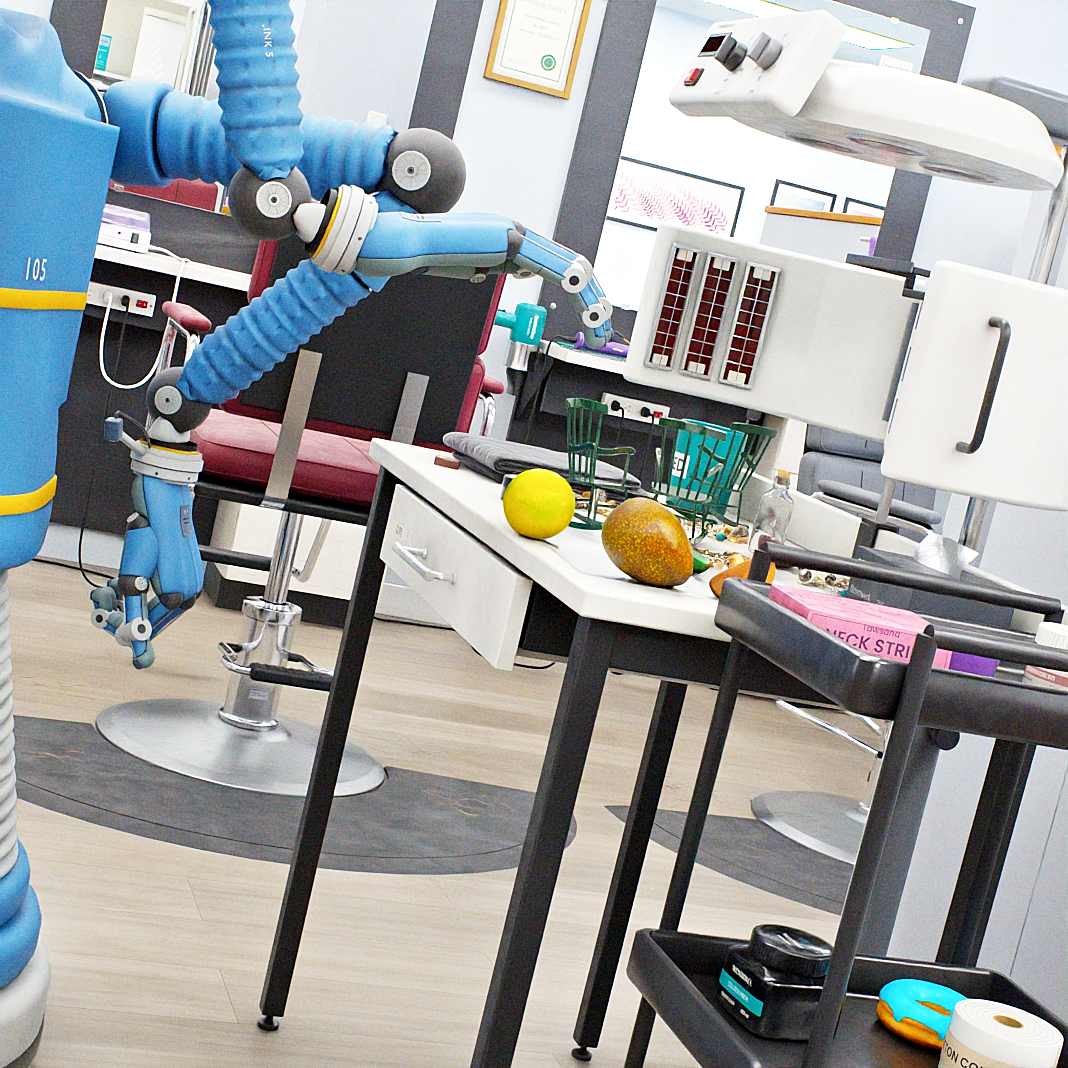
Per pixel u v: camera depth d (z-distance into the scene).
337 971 2.891
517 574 1.916
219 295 5.132
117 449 5.305
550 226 5.562
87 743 3.691
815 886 3.887
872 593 1.990
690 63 2.259
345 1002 2.784
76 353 5.224
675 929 1.750
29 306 2.180
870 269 2.515
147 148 2.386
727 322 2.574
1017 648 1.447
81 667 4.265
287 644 3.878
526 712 4.837
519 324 5.425
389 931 3.106
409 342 3.539
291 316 2.398
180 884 3.095
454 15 5.337
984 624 1.769
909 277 2.326
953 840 2.754
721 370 2.576
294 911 2.604
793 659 1.535
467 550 2.066
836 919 3.732
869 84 2.046
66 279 2.286
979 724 1.469
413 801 3.817
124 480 5.327
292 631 3.883
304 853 2.592
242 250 5.297
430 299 3.521
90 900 2.939
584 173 5.531
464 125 5.433
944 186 5.892
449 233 1.965
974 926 1.841
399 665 5.025
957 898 1.947
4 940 2.245
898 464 1.860
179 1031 2.560
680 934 1.740
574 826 3.936
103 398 5.267
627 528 1.810
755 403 2.584
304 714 4.315
